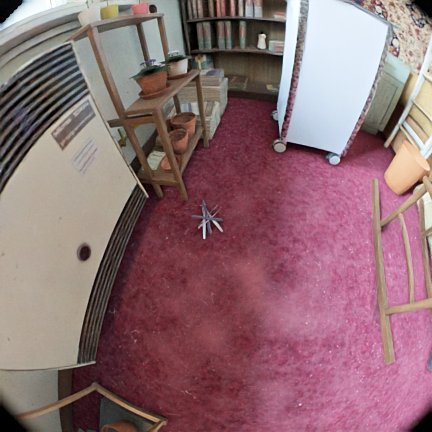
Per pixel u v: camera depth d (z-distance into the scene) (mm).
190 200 782
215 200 774
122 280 609
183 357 463
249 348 473
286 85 672
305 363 416
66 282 284
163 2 461
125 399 344
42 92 218
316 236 660
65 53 152
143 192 606
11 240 147
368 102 470
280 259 626
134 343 483
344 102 535
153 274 622
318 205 733
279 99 931
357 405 238
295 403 329
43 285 215
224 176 841
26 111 128
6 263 131
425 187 313
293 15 353
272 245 656
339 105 559
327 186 786
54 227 254
